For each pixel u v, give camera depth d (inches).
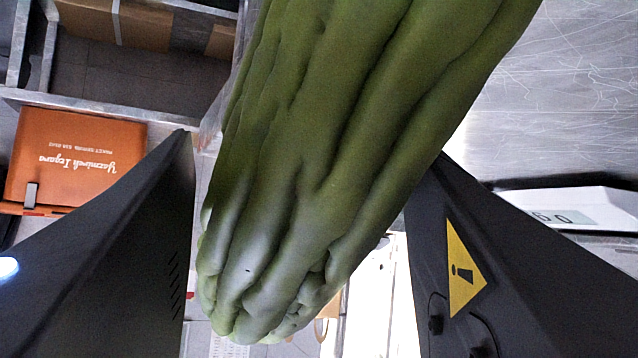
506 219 2.67
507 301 2.24
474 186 3.02
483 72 2.28
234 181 3.08
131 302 2.68
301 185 2.72
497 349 2.34
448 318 2.99
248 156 2.87
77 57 93.38
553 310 2.01
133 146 76.90
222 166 3.21
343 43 2.06
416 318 3.72
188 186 3.79
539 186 20.54
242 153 2.89
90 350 2.22
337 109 2.28
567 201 17.15
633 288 2.15
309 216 2.93
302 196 2.78
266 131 2.70
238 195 3.15
